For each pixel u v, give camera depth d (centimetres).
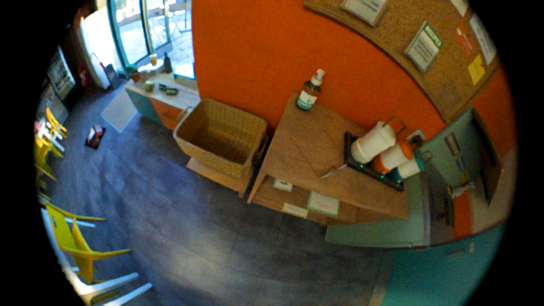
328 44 33.1
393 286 60.4
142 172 87.6
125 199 70.5
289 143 39.9
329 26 28.0
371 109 46.4
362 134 52.1
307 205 69.0
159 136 107.5
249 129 73.8
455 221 38.1
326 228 102.8
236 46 41.4
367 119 51.0
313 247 98.9
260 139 61.1
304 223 107.7
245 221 97.8
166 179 93.6
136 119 105.8
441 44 11.1
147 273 49.2
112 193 65.6
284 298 71.4
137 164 88.5
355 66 35.7
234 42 40.1
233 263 79.5
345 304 70.9
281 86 52.7
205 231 85.7
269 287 75.1
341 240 78.3
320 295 76.1
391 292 56.7
